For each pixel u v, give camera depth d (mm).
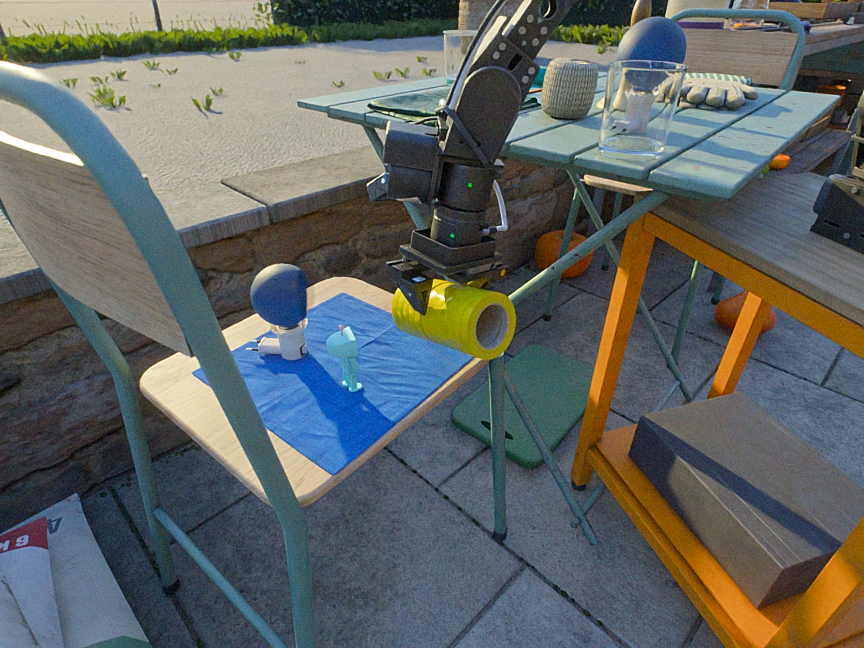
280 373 663
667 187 572
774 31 1346
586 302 1708
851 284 502
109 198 264
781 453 823
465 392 1323
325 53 8478
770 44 1321
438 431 1206
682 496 822
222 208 1054
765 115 774
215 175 2884
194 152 3289
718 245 608
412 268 552
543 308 1677
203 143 3482
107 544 957
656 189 581
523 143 624
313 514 1013
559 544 961
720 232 609
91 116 261
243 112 4368
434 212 553
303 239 1187
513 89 453
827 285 500
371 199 638
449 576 908
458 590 887
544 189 1856
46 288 841
